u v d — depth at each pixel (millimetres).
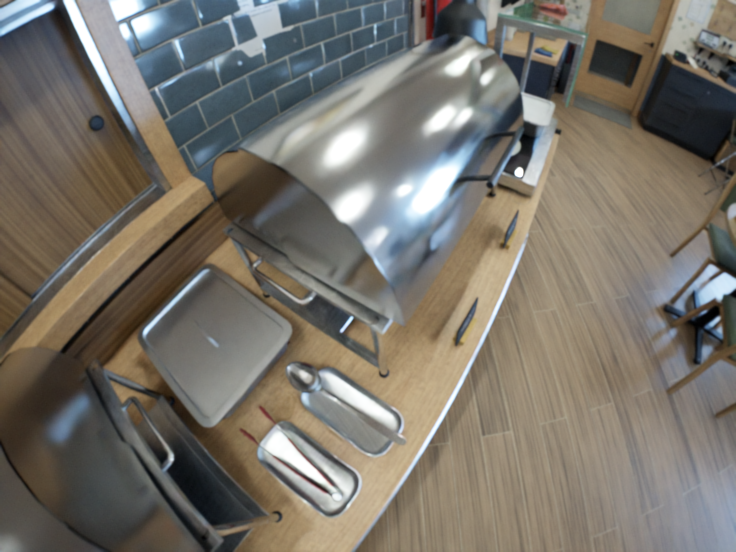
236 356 553
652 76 2541
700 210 1899
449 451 1174
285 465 445
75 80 403
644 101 2826
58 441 182
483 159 456
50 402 223
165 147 576
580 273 1667
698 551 587
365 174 311
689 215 1874
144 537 172
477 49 538
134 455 281
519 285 1668
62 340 448
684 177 2203
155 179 629
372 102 363
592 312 1495
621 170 2293
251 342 570
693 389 1079
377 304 372
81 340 536
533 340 1450
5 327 407
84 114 452
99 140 505
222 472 426
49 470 145
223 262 789
